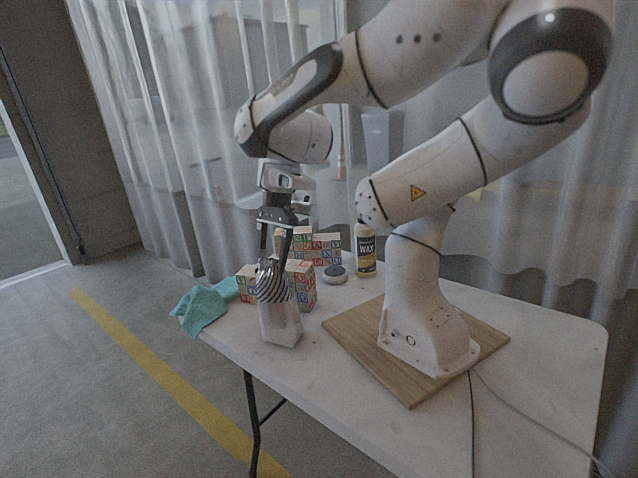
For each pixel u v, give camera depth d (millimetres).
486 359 711
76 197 2989
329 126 624
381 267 1095
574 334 756
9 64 2503
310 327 851
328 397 656
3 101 2522
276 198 702
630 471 1022
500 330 786
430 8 357
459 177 520
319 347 783
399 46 392
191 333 889
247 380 1063
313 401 650
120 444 1421
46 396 1692
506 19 344
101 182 3111
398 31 386
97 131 3008
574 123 408
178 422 1495
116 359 1896
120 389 1694
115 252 3263
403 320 705
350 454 1305
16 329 2235
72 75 2796
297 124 582
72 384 1751
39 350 2021
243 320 899
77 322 2252
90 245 3147
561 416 582
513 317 824
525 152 449
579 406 596
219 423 1474
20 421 1567
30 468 1357
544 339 749
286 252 713
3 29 2449
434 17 359
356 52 429
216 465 1308
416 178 555
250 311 934
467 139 485
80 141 2930
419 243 662
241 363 798
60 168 2861
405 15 376
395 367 694
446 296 924
